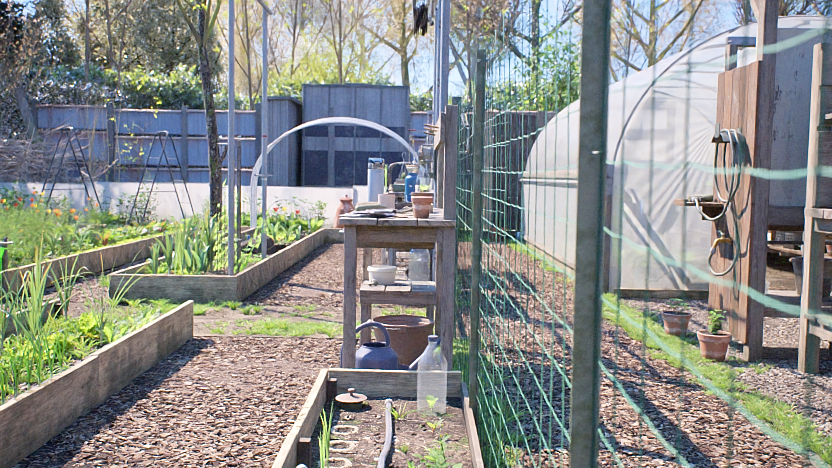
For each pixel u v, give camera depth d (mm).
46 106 13570
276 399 3245
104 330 3527
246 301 5734
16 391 2724
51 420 2758
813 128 3815
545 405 3230
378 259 8678
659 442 2836
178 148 13644
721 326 4092
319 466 2244
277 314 5261
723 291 4372
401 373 2964
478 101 2598
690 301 6095
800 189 4091
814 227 401
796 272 4379
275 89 17206
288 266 7733
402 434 2539
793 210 4075
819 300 3841
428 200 3191
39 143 12969
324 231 10628
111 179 13623
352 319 3162
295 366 3809
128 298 5545
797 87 4058
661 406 3284
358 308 5513
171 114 13607
